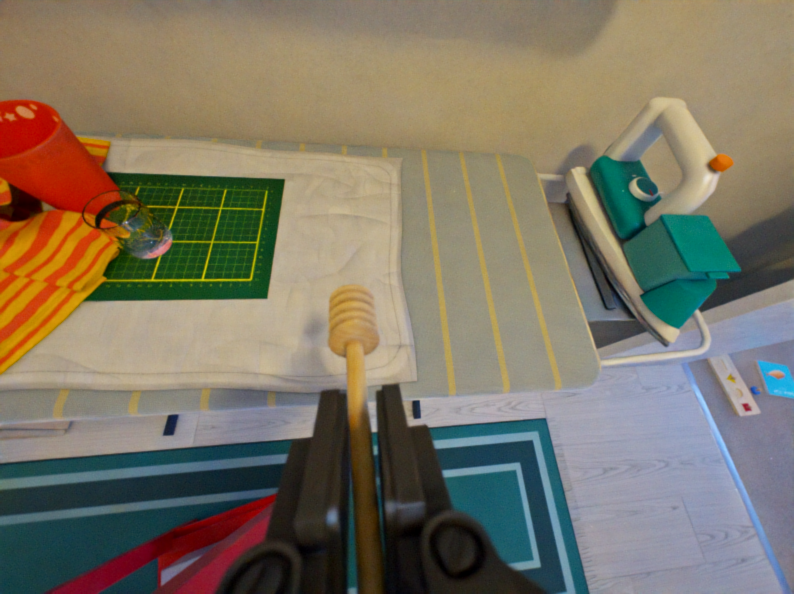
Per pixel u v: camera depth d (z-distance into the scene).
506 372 0.320
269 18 0.324
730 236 0.807
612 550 0.998
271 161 0.407
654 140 0.397
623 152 0.413
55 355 0.276
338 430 0.071
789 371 1.375
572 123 0.464
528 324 0.348
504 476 1.049
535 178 0.456
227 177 0.385
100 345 0.284
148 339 0.292
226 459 0.977
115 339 0.288
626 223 0.386
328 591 0.051
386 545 0.058
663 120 0.358
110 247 0.314
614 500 1.063
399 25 0.337
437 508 0.060
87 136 0.389
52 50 0.337
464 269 0.370
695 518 1.068
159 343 0.291
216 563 0.346
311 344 0.308
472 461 1.058
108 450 0.956
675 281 0.333
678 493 1.097
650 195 0.388
